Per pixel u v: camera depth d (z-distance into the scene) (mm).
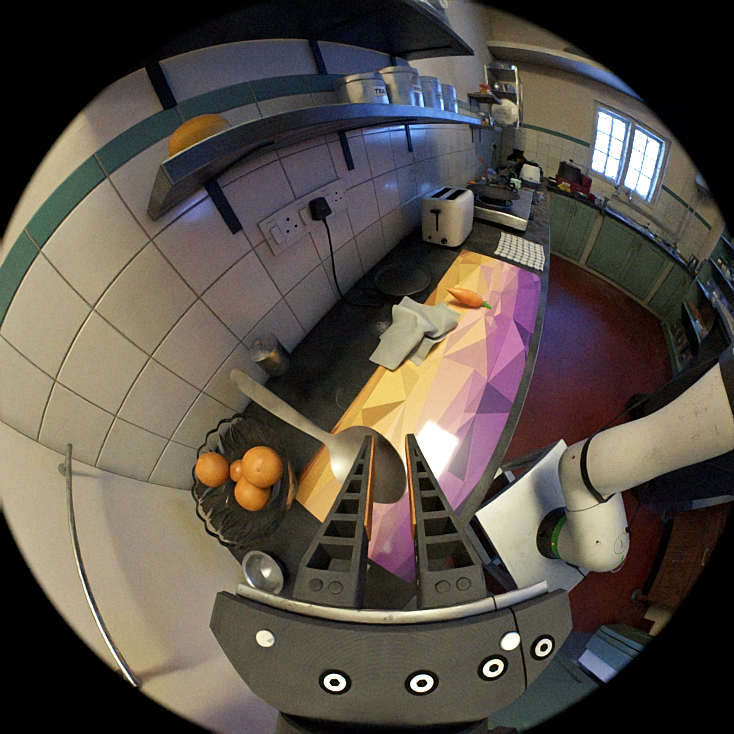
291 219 396
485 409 421
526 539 382
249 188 289
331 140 337
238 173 252
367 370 530
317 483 417
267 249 401
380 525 355
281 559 344
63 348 119
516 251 660
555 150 984
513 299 546
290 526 381
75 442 153
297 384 551
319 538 65
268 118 94
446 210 588
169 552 219
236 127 83
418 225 847
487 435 395
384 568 312
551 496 417
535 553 352
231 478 350
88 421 182
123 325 216
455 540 59
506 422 400
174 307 292
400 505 368
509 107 643
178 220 221
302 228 431
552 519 362
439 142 627
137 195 136
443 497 77
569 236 1451
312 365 571
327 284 604
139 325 244
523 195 810
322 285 590
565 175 1017
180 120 100
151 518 251
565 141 801
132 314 225
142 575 126
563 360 1208
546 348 1285
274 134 111
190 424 409
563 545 266
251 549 360
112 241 141
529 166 1036
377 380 507
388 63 212
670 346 824
